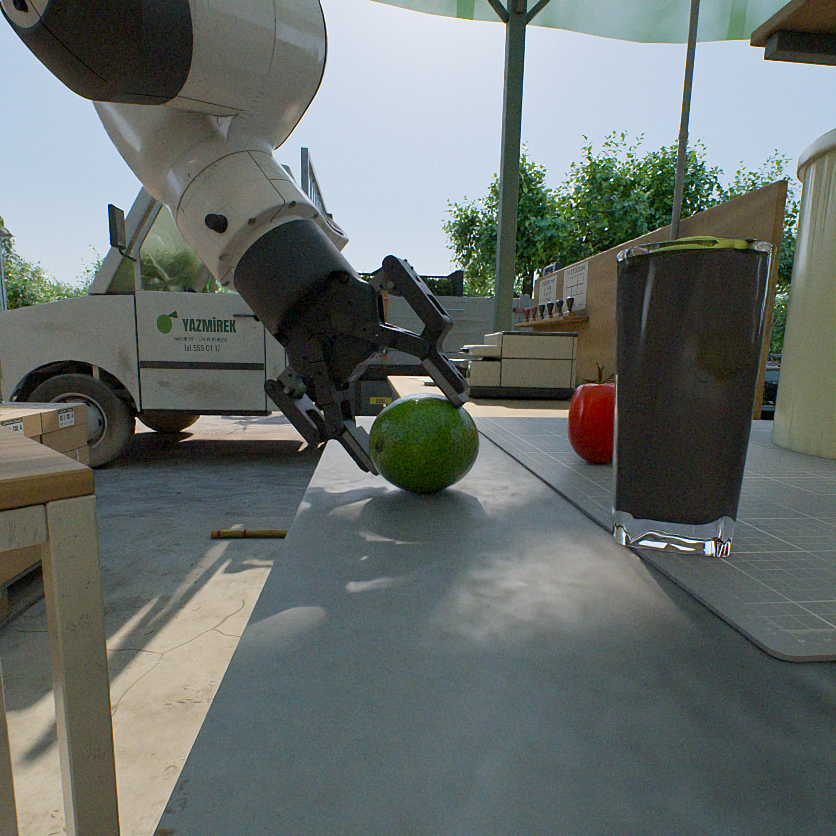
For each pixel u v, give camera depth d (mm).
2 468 296
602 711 145
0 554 1652
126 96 273
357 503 332
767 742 135
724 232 1036
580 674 161
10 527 277
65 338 3602
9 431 416
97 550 309
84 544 304
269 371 3777
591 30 2805
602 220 10985
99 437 3764
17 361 3592
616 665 166
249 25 288
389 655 169
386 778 120
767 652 174
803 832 109
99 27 240
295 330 368
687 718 143
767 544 269
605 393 430
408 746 130
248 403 3796
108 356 3648
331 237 417
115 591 1944
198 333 3687
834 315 492
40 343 3590
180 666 1502
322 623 187
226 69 293
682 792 119
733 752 131
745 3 2846
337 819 110
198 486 3402
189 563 2206
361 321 346
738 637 184
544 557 252
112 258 3568
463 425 340
